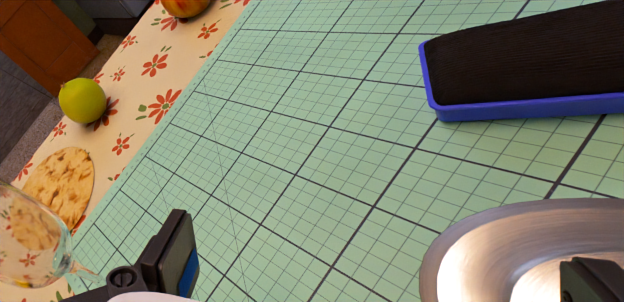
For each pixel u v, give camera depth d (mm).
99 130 492
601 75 172
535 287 164
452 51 212
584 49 176
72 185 455
